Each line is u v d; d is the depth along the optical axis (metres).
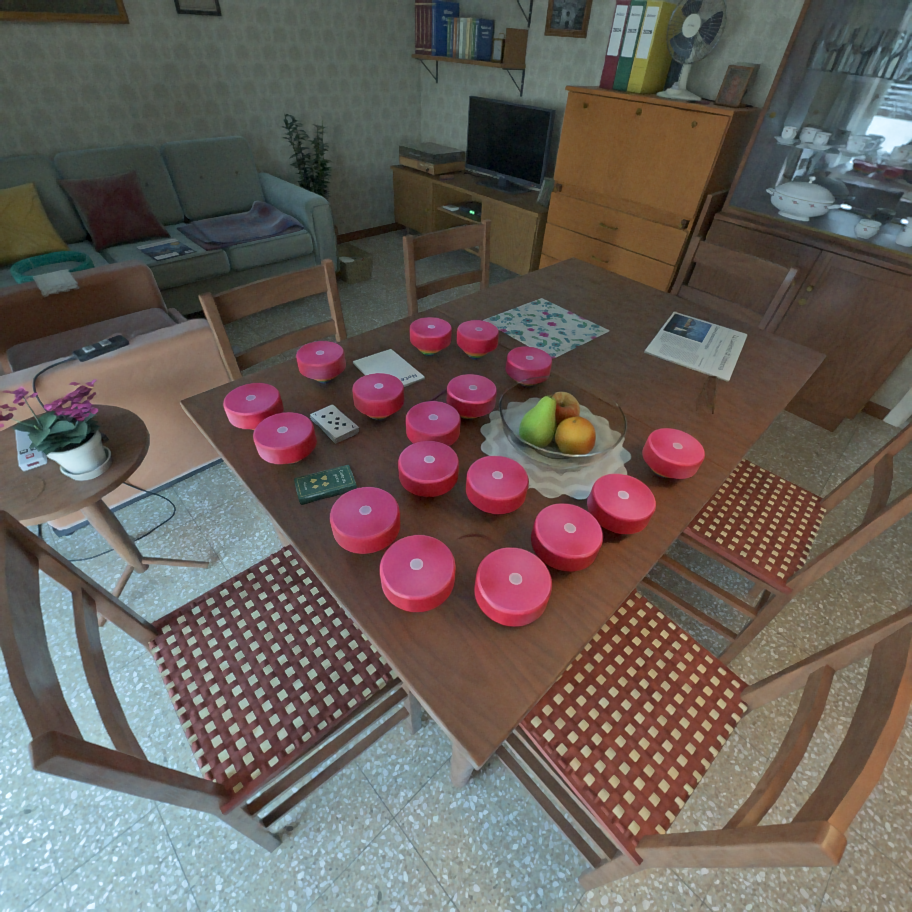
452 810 1.066
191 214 2.655
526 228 2.902
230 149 2.656
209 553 1.539
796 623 1.471
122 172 2.359
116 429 1.158
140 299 1.810
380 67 3.236
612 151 2.312
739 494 1.251
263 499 0.744
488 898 0.955
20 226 2.067
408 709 1.043
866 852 1.039
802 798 1.116
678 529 0.749
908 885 0.996
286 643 0.880
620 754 0.773
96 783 0.460
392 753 1.145
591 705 0.830
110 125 2.418
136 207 2.340
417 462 0.726
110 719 0.574
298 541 0.689
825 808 0.429
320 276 1.283
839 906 0.967
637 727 0.807
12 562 0.564
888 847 1.047
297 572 0.994
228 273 2.512
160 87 2.477
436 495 0.721
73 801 1.027
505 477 0.713
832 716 1.263
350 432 0.862
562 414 0.852
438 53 3.045
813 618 1.488
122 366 1.306
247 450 0.826
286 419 0.785
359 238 3.860
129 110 2.439
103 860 0.957
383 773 1.112
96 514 1.205
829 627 1.466
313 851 0.995
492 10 2.841
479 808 1.072
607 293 1.435
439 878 0.975
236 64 2.657
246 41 2.630
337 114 3.208
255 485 0.766
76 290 1.648
